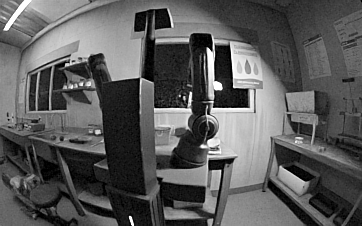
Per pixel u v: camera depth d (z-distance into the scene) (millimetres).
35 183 621
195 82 489
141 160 322
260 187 1508
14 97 1552
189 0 1388
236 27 1394
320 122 848
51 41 1469
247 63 1416
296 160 1474
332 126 828
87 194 1088
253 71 1419
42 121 1555
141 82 316
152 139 385
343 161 350
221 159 813
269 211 1009
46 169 1299
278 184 1203
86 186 1287
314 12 690
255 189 1512
